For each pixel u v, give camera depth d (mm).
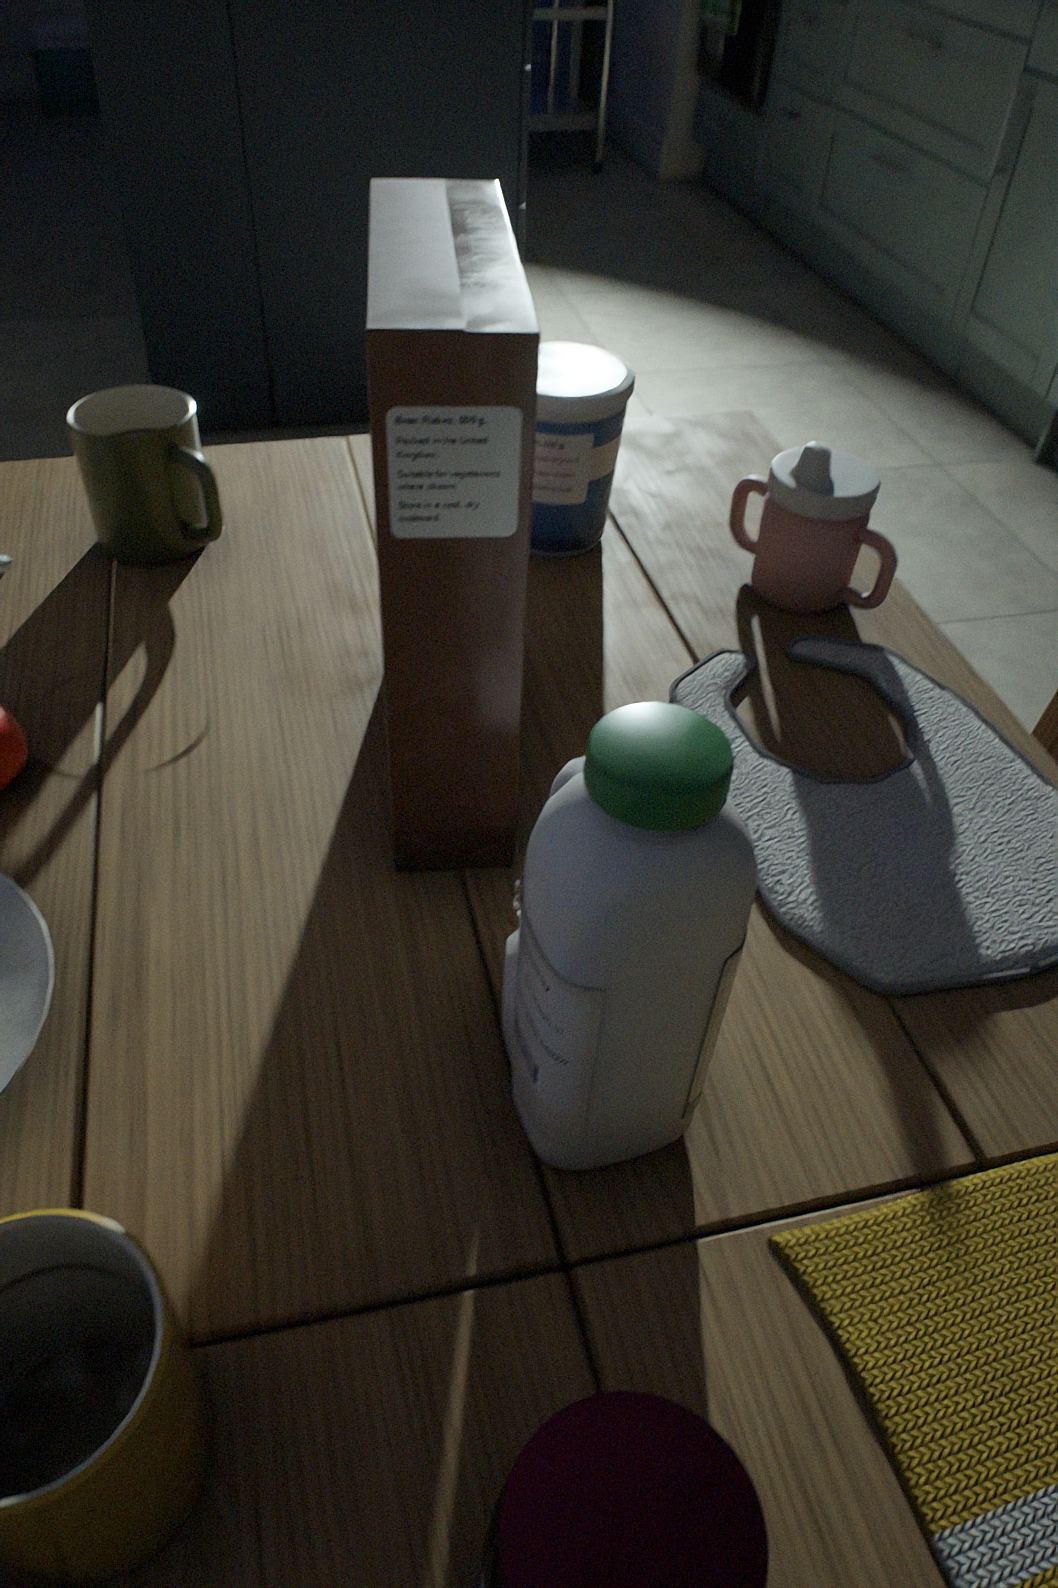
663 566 775
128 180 2135
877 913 541
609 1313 401
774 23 3433
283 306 2369
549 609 730
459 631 457
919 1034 496
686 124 4126
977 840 582
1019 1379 388
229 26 2001
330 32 2046
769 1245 422
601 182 4200
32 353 2818
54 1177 429
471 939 526
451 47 2109
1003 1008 509
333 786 598
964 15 2571
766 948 529
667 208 3984
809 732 649
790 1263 416
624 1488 267
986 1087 477
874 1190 442
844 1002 508
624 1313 401
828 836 579
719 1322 400
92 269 3287
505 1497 265
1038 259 2466
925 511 2399
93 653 675
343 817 581
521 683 479
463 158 2252
